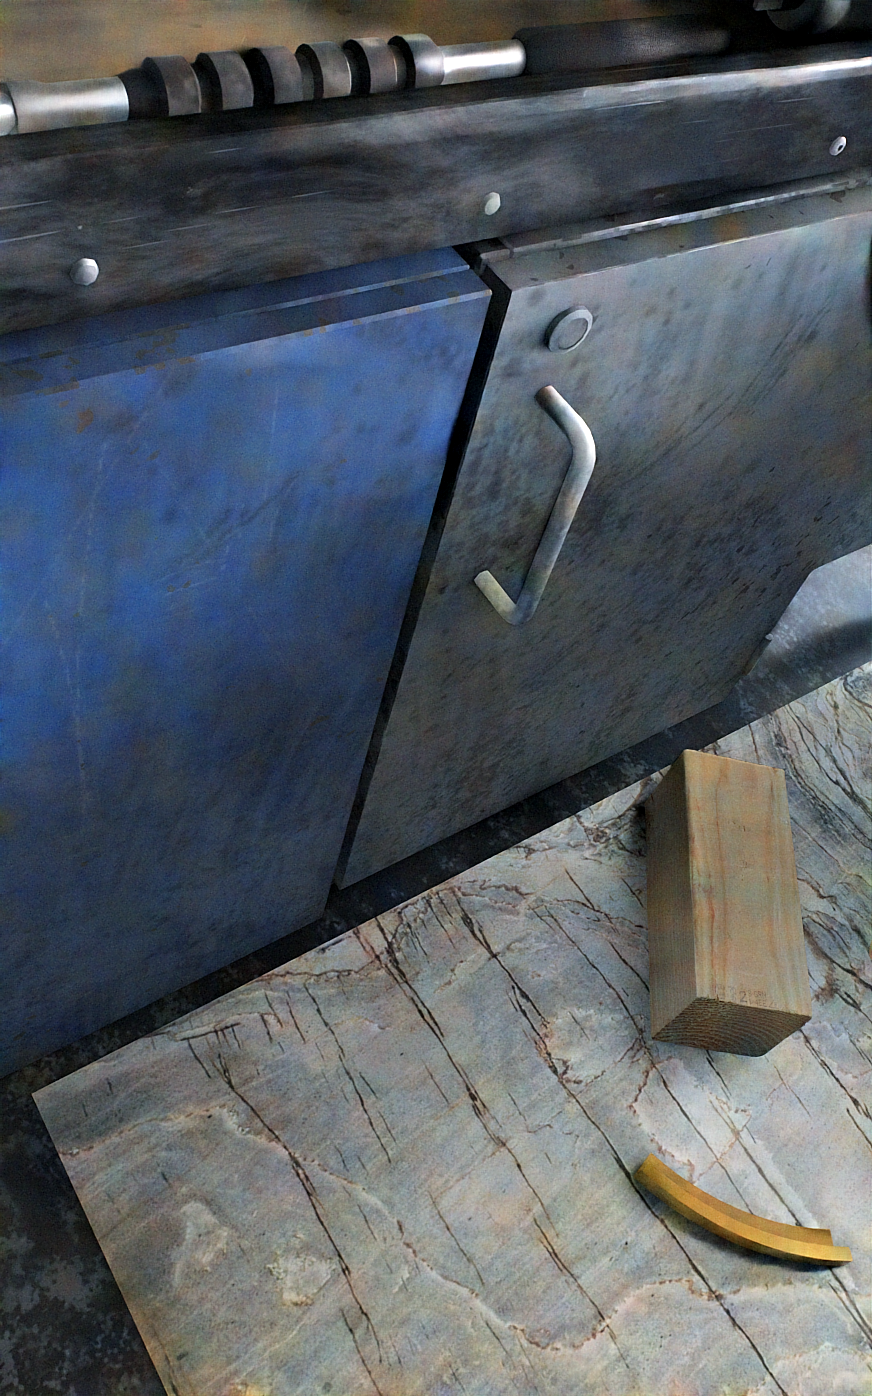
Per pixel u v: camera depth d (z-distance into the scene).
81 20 0.387
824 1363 0.740
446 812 0.831
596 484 0.585
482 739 0.763
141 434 0.382
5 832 0.519
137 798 0.564
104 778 0.532
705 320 0.525
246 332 0.383
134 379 0.362
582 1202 0.769
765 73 0.414
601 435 0.551
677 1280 0.752
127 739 0.518
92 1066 0.753
